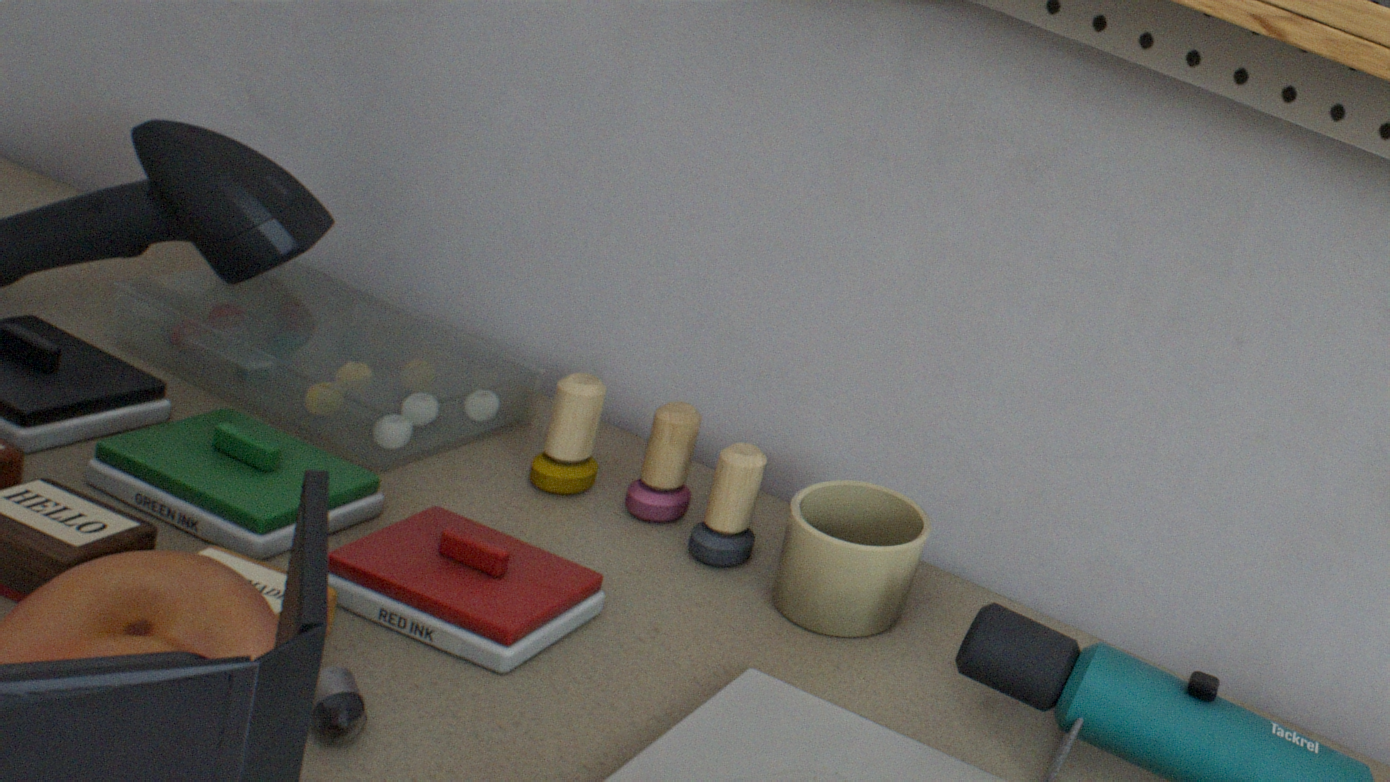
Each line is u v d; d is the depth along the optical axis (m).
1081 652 0.584
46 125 0.799
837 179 0.702
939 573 0.704
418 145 0.750
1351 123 0.606
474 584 0.536
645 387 0.747
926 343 0.708
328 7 0.746
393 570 0.527
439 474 0.634
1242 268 0.667
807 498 0.639
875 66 0.687
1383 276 0.653
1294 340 0.668
